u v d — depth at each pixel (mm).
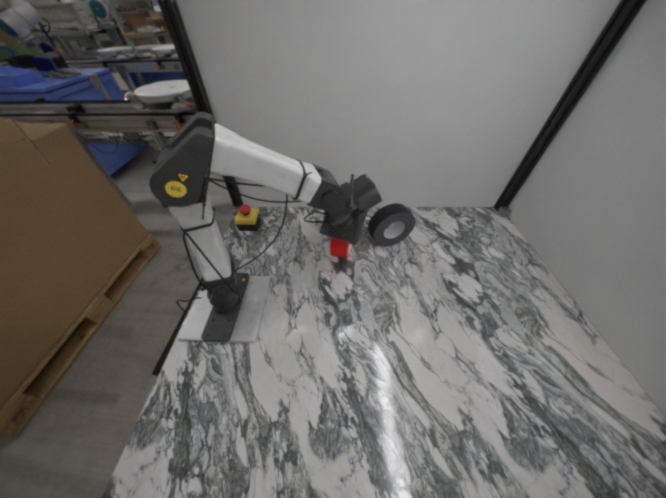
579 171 614
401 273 703
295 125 718
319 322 605
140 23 5453
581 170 609
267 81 639
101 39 7824
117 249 1535
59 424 1104
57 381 1223
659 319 461
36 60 2329
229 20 554
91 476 978
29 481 973
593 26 535
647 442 428
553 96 636
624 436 435
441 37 560
